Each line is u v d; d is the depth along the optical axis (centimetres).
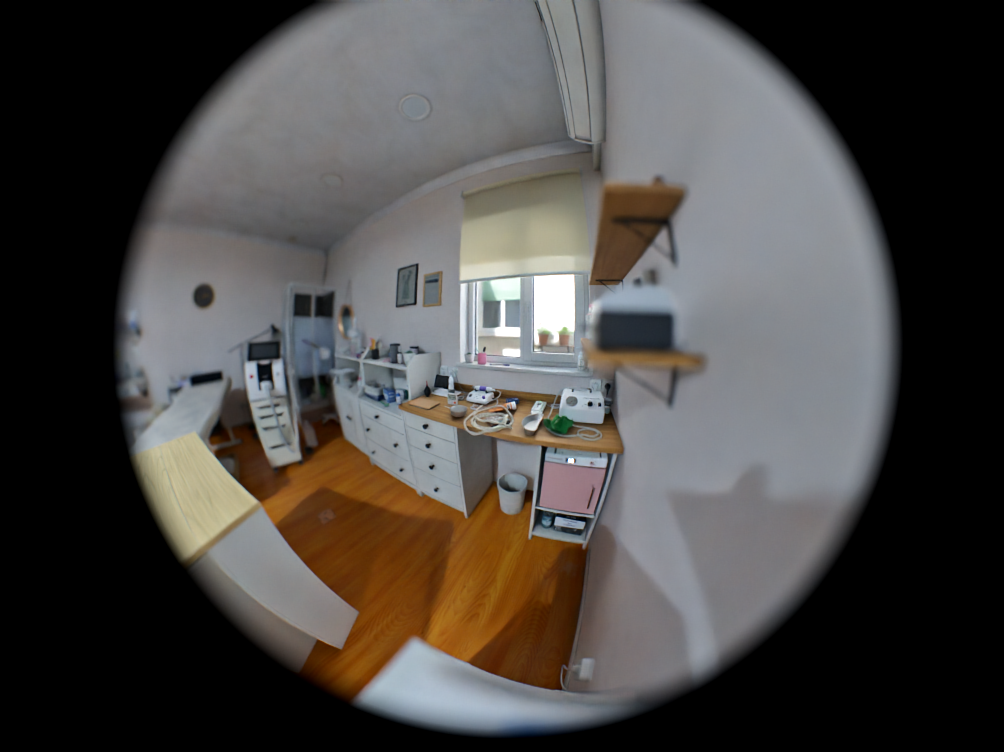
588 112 49.3
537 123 86.2
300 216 135.2
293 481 87.8
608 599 25.9
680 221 27.6
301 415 177.5
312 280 235.2
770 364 10.1
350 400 156.6
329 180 104.4
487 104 70.4
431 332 160.3
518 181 120.7
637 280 52.5
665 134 20.0
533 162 117.8
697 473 20.0
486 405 121.8
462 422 96.3
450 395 119.8
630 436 63.2
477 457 121.8
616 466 73.8
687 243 27.0
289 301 165.7
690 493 19.8
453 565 67.1
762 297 11.1
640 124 27.4
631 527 37.4
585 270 111.4
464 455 106.4
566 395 102.2
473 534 91.9
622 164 53.9
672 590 10.2
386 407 130.3
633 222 36.7
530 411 112.6
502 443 142.8
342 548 55.9
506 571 65.7
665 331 28.5
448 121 81.6
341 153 81.5
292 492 77.0
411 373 126.1
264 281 154.6
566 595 48.0
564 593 49.3
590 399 96.4
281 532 41.6
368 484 119.8
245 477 58.2
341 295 226.5
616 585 27.2
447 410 110.9
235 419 107.5
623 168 54.3
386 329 184.1
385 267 181.8
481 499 125.7
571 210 111.3
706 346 24.0
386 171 120.0
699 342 26.3
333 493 96.4
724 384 18.5
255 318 148.1
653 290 28.9
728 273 16.9
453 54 32.1
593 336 37.3
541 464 89.8
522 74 47.9
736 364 16.2
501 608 43.0
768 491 6.0
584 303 126.2
